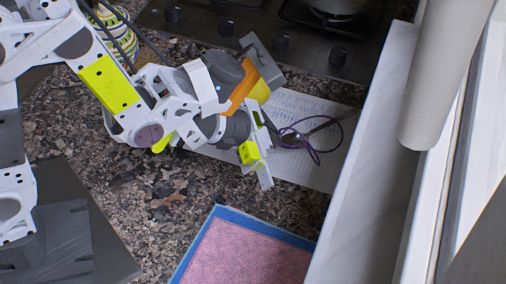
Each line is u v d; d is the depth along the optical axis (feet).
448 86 0.554
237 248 2.709
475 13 0.490
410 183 2.138
